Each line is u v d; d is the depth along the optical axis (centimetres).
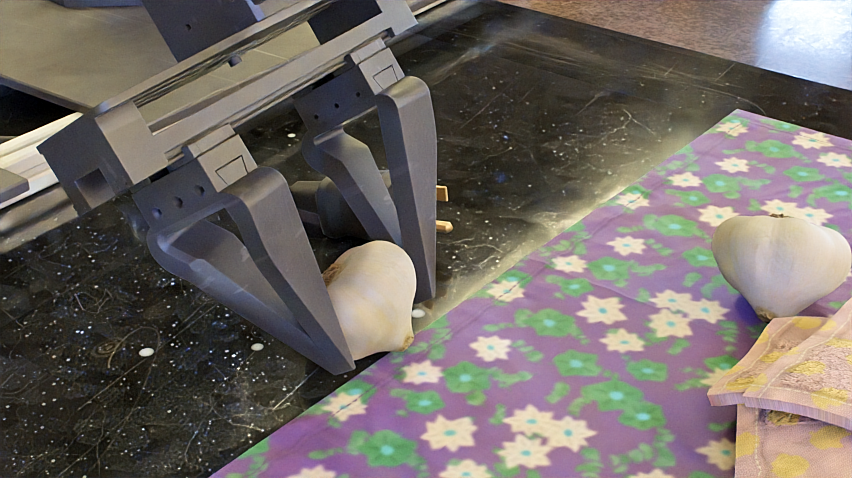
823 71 341.8
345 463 38.4
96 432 40.1
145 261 49.6
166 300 47.0
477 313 45.7
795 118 60.8
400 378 42.3
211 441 39.6
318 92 43.8
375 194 44.8
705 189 54.1
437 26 72.9
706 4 391.7
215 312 46.2
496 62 67.8
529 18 73.9
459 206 53.3
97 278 48.5
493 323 45.2
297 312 38.8
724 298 46.4
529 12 74.8
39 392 42.0
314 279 38.7
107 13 67.8
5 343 44.6
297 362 43.3
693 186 54.4
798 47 357.9
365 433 39.7
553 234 51.0
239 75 59.7
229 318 45.8
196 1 38.5
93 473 38.3
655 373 42.3
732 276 44.3
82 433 40.0
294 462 38.5
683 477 37.6
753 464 35.4
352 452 38.9
